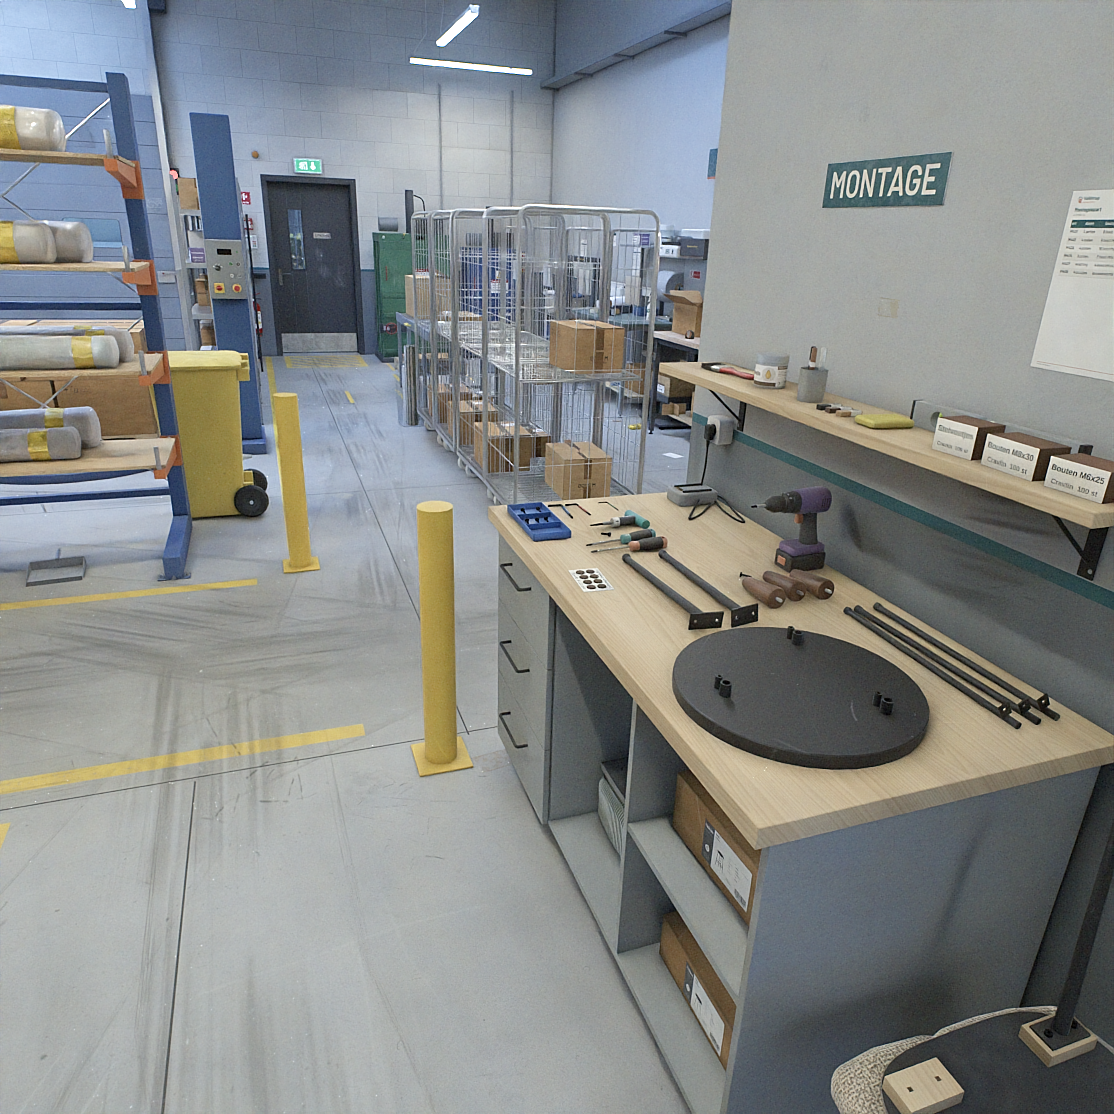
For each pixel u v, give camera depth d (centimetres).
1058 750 134.6
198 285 728.1
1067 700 149.4
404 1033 180.8
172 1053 174.7
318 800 252.9
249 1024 181.6
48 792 252.3
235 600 384.5
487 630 364.0
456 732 271.8
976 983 155.0
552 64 1077.6
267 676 321.0
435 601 248.2
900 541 185.8
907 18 169.4
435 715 263.4
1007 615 160.1
